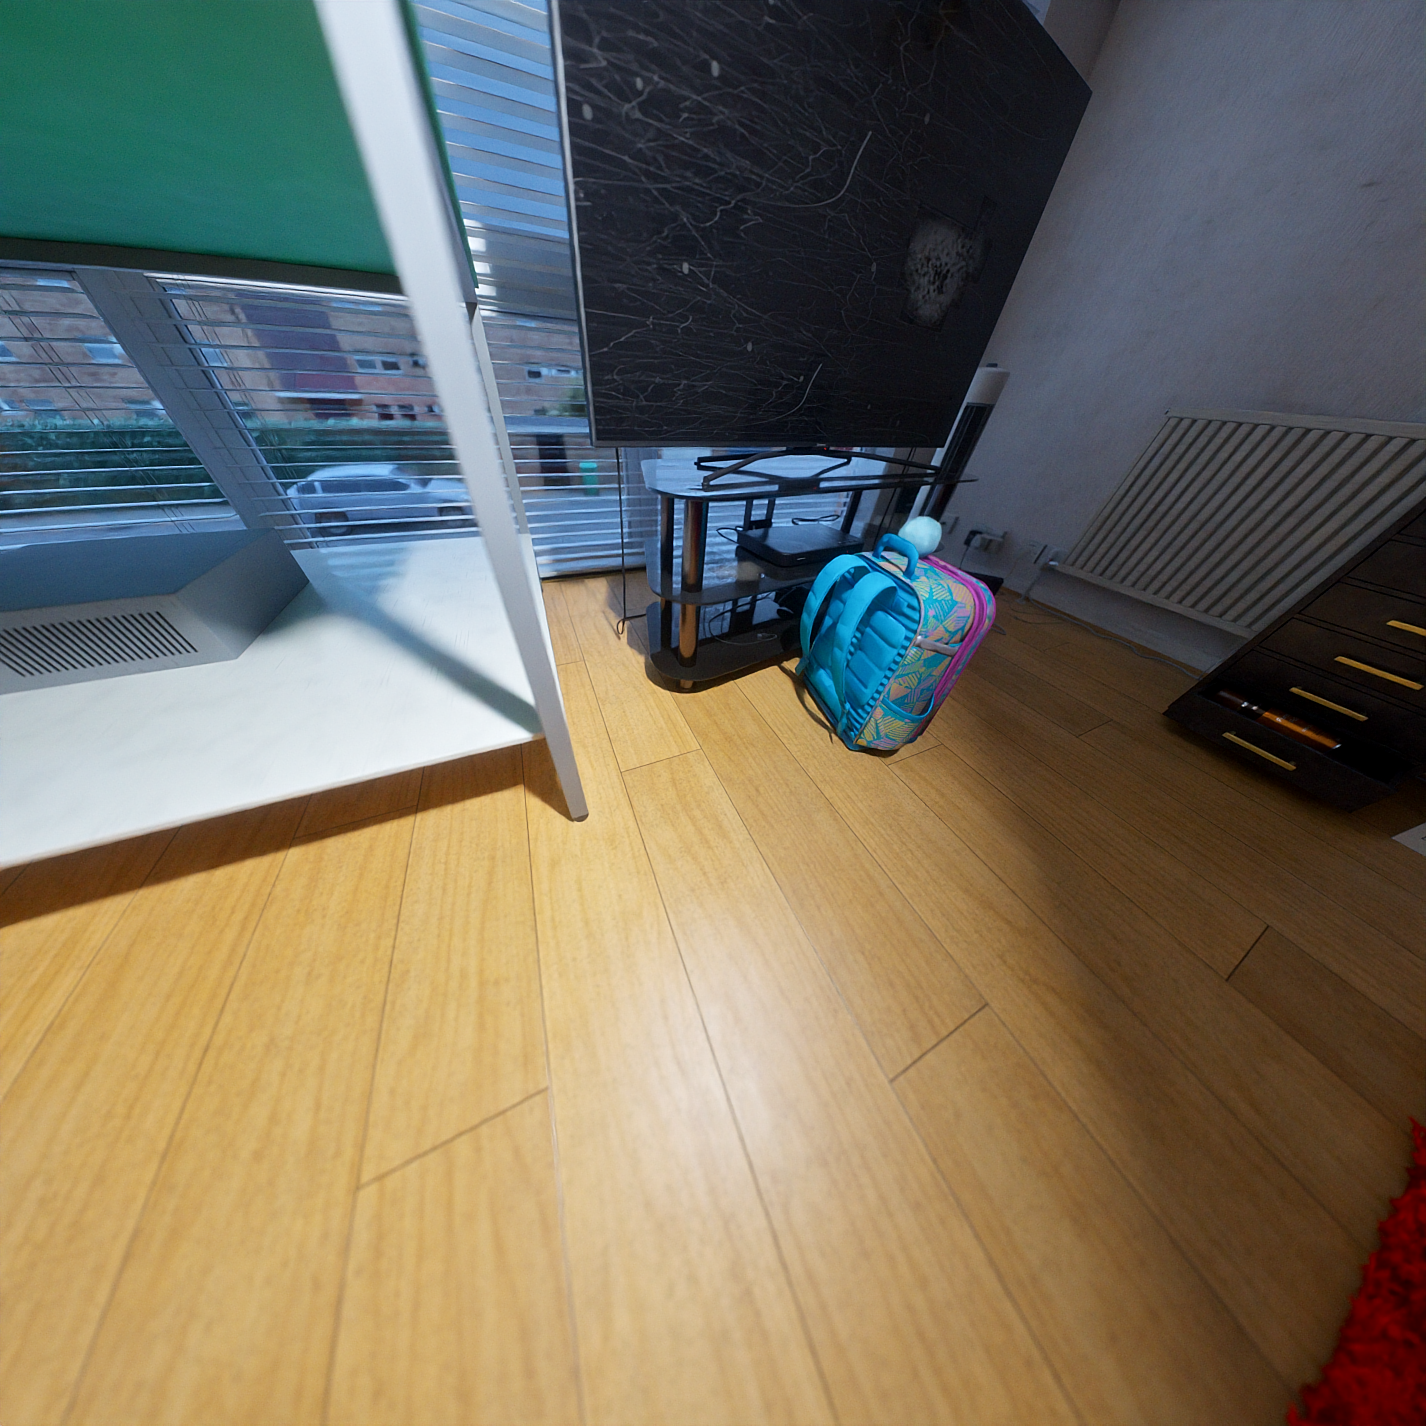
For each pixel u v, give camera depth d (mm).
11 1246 307
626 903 567
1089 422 1316
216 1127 372
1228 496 1036
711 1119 401
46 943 479
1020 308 1413
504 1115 394
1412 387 806
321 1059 417
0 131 318
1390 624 710
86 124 312
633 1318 308
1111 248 1169
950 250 785
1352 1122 416
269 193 441
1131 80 1046
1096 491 1342
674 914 559
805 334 730
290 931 511
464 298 826
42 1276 298
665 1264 329
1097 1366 298
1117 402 1242
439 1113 392
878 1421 278
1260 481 982
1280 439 939
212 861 576
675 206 520
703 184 521
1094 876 641
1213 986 520
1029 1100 424
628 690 965
